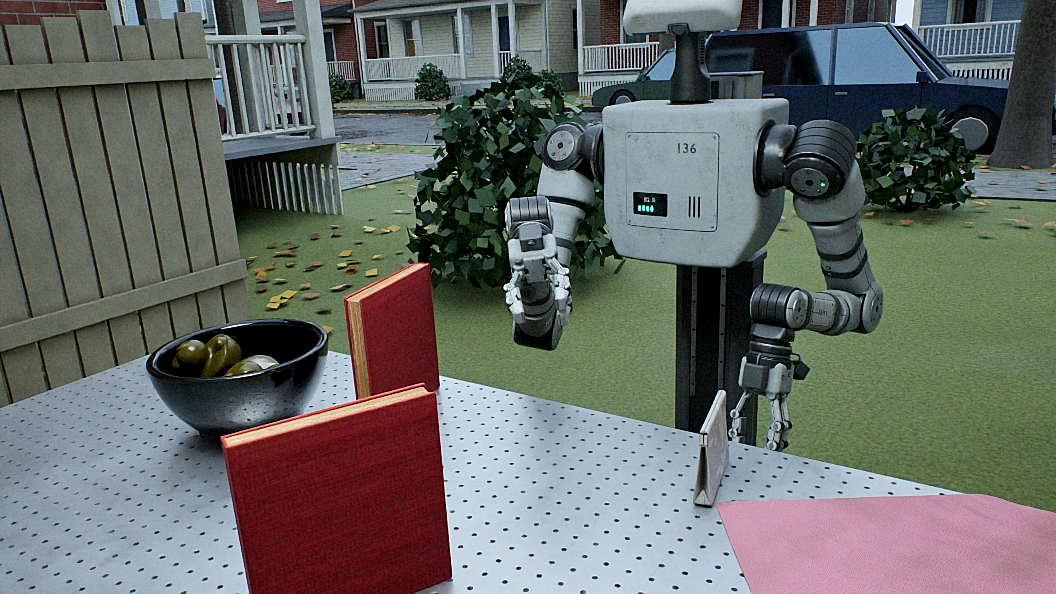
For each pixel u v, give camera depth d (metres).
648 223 1.351
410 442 0.729
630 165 1.345
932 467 2.463
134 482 1.011
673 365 3.368
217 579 0.808
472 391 1.236
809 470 0.955
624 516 0.881
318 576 0.713
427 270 1.197
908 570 0.763
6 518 0.943
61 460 1.081
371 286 1.100
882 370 3.205
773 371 1.162
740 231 1.280
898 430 2.707
